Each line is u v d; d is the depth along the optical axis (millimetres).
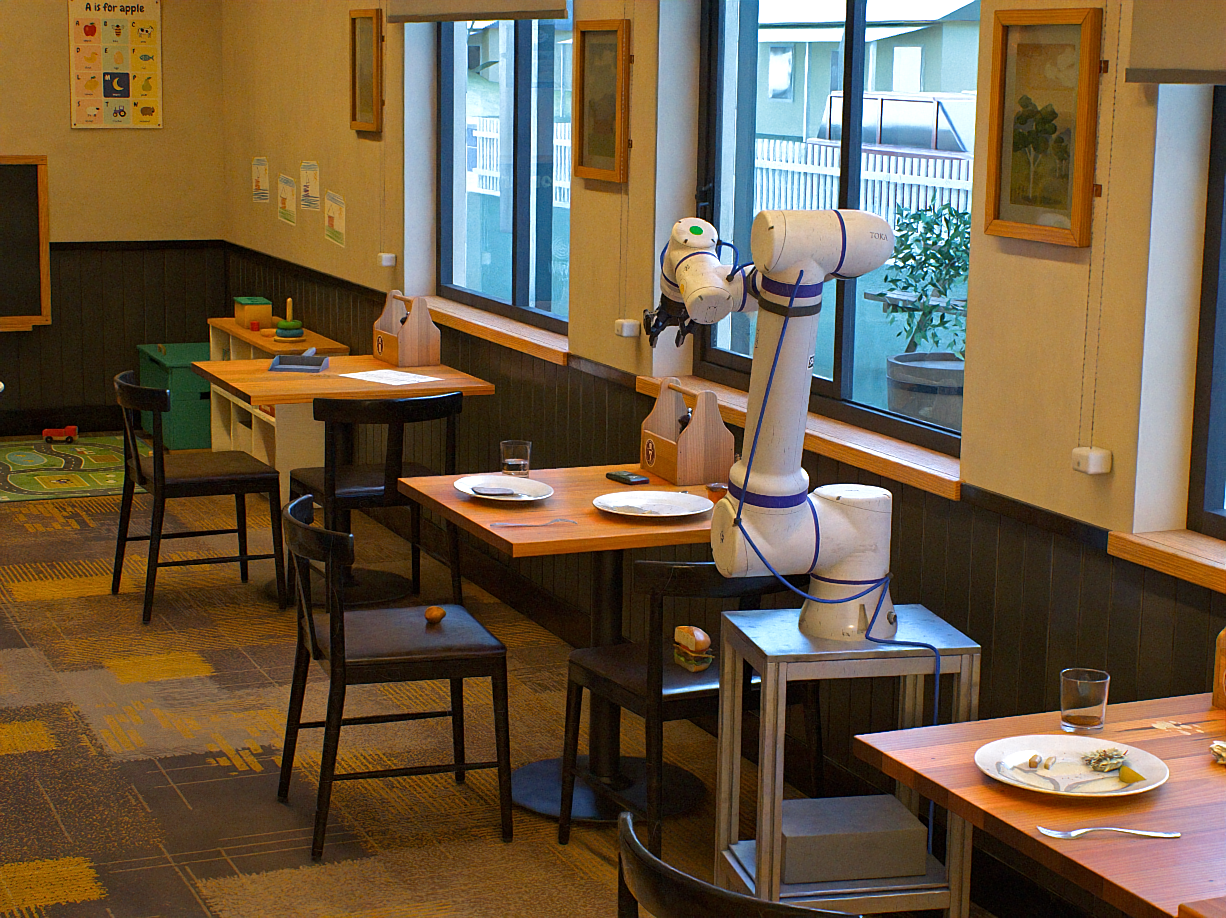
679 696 4699
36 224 10209
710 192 6087
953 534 4795
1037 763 3297
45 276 10253
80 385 10444
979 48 4599
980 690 4730
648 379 6149
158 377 10033
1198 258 4179
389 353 7567
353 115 8538
